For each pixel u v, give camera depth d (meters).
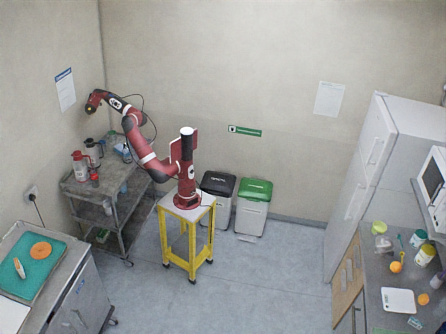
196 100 2.851
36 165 2.159
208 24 2.443
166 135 3.135
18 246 1.755
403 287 1.793
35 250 1.731
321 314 2.570
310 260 3.043
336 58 2.375
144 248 3.051
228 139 3.010
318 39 2.326
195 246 2.482
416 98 2.386
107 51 2.750
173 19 2.474
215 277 2.846
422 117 2.049
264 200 2.899
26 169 2.055
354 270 2.169
